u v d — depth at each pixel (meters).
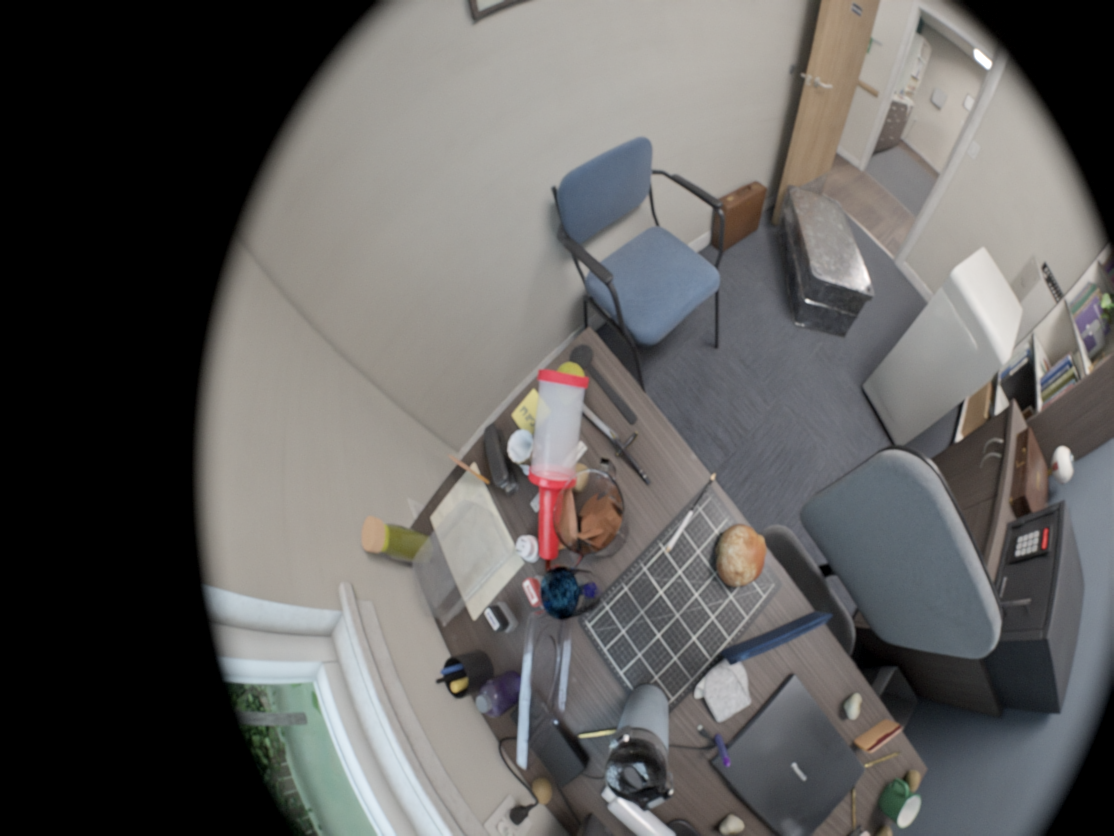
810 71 0.886
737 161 1.390
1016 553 0.474
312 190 0.200
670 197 1.304
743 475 1.401
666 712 0.446
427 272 0.696
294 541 0.220
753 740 0.480
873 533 0.502
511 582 0.574
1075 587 0.254
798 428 1.465
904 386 1.204
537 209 0.881
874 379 1.384
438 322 0.847
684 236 1.599
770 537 0.875
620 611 0.563
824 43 0.718
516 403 0.678
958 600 0.343
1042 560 0.358
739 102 1.047
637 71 0.686
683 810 0.456
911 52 1.383
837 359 1.584
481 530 0.599
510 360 1.271
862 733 0.486
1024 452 0.581
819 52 0.764
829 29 0.640
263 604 0.114
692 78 0.821
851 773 0.443
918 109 2.454
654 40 0.605
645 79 0.730
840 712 0.504
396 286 0.624
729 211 1.504
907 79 1.801
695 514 0.613
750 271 1.738
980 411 1.219
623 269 1.134
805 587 0.830
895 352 1.178
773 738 0.479
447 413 1.129
